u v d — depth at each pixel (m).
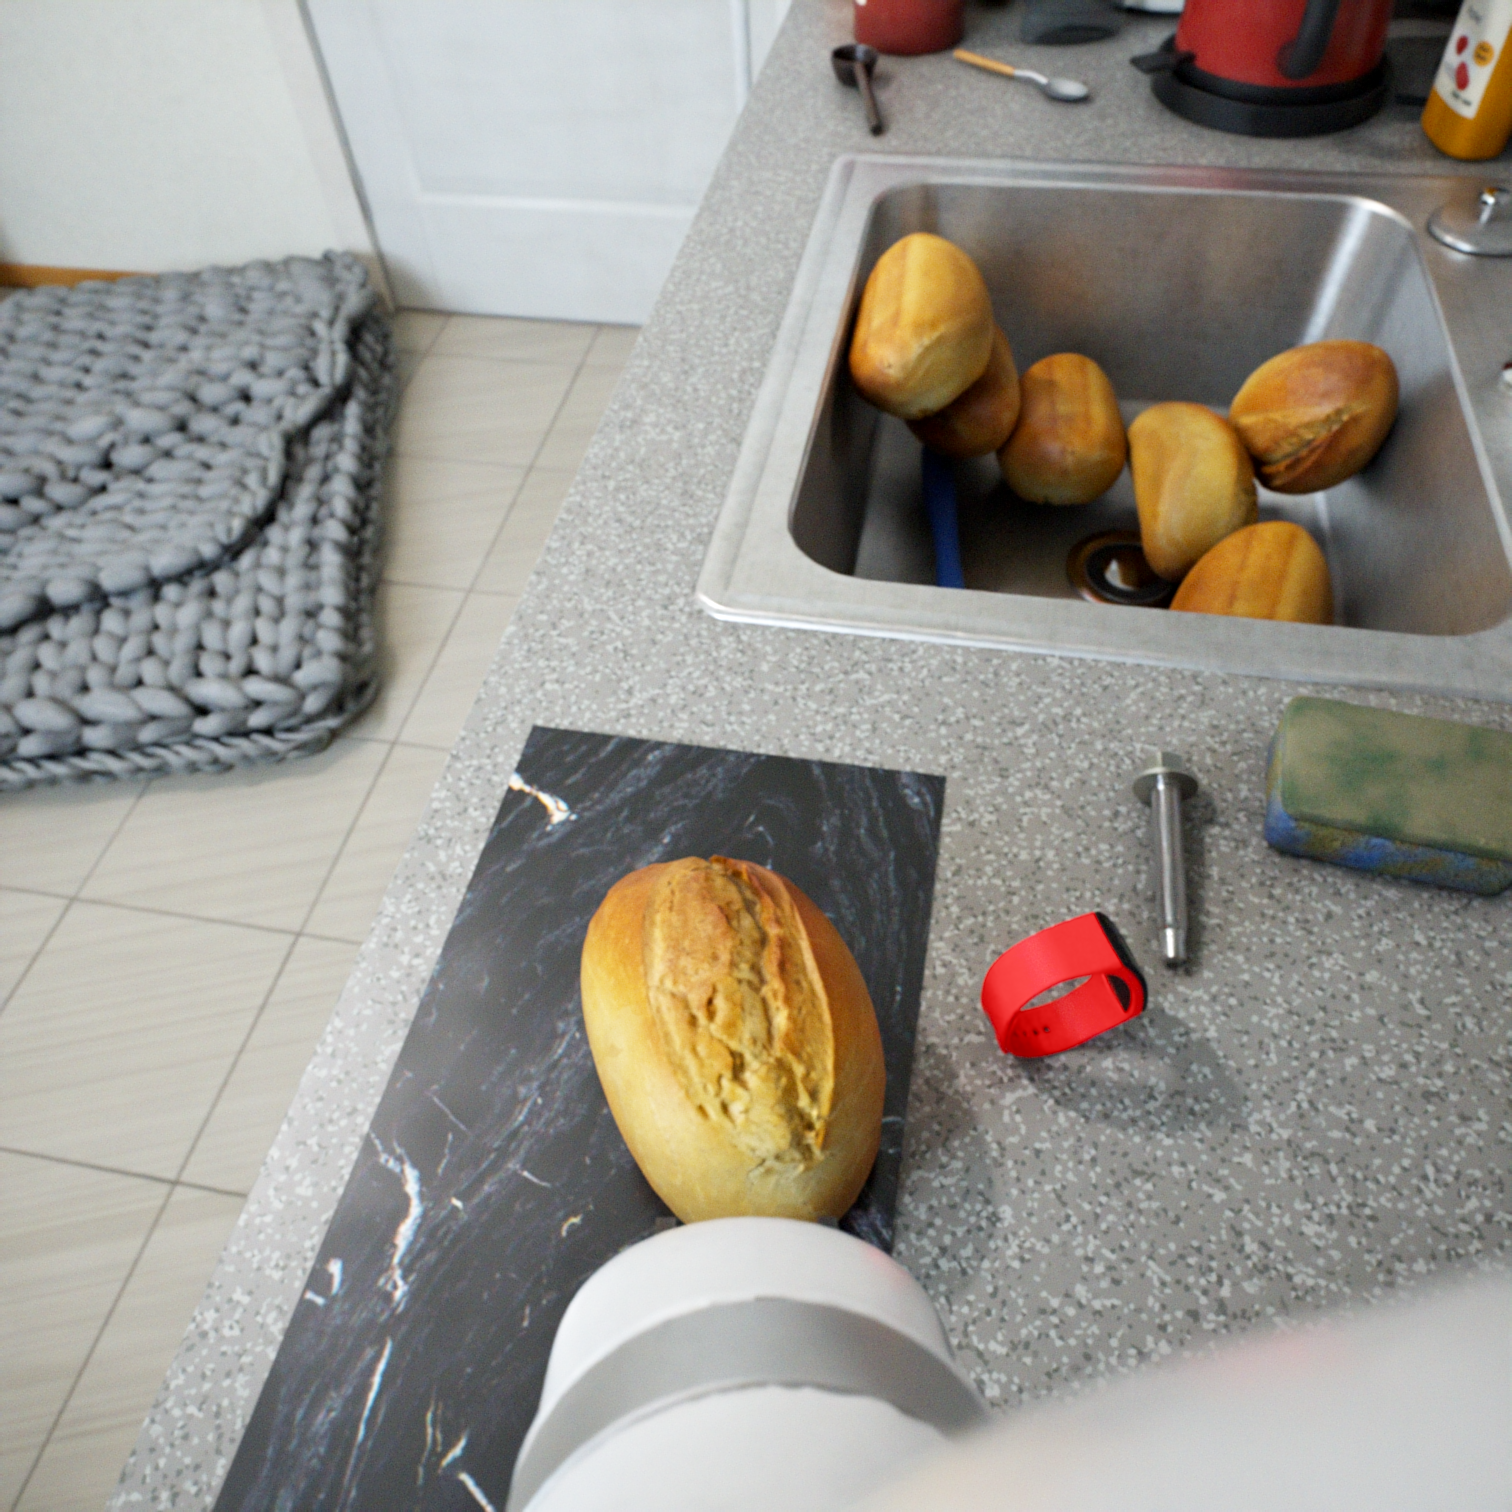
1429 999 0.453
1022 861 0.501
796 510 0.661
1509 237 0.781
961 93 0.980
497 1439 0.372
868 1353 0.164
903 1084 0.440
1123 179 0.870
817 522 0.732
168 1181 1.359
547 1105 0.441
